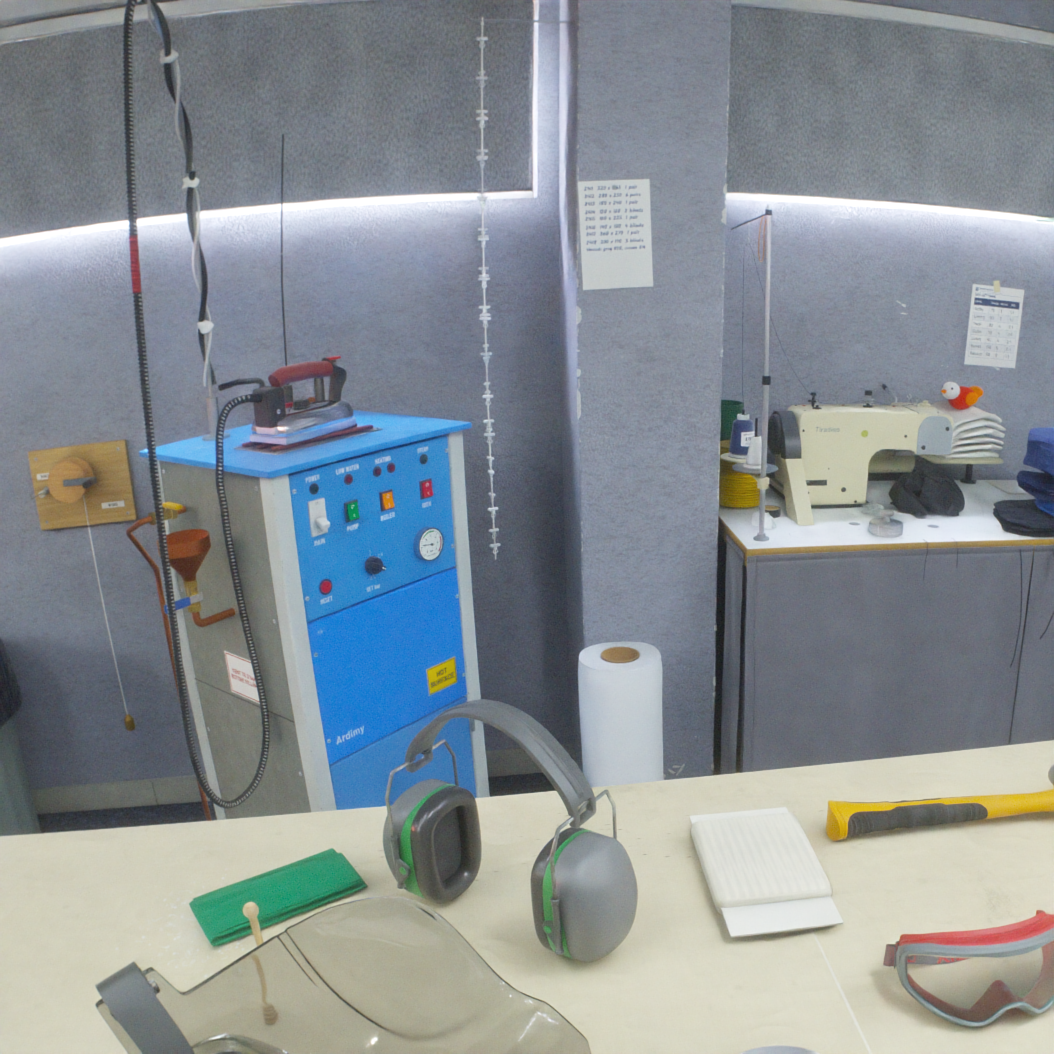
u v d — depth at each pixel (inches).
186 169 63.99
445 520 79.77
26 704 93.21
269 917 34.28
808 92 85.37
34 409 81.80
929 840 41.16
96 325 80.40
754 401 99.50
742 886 36.48
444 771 87.00
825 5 81.40
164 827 39.85
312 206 86.26
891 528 85.57
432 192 81.91
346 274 84.86
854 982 33.25
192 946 33.10
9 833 84.51
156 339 82.57
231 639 74.27
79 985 30.61
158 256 79.47
